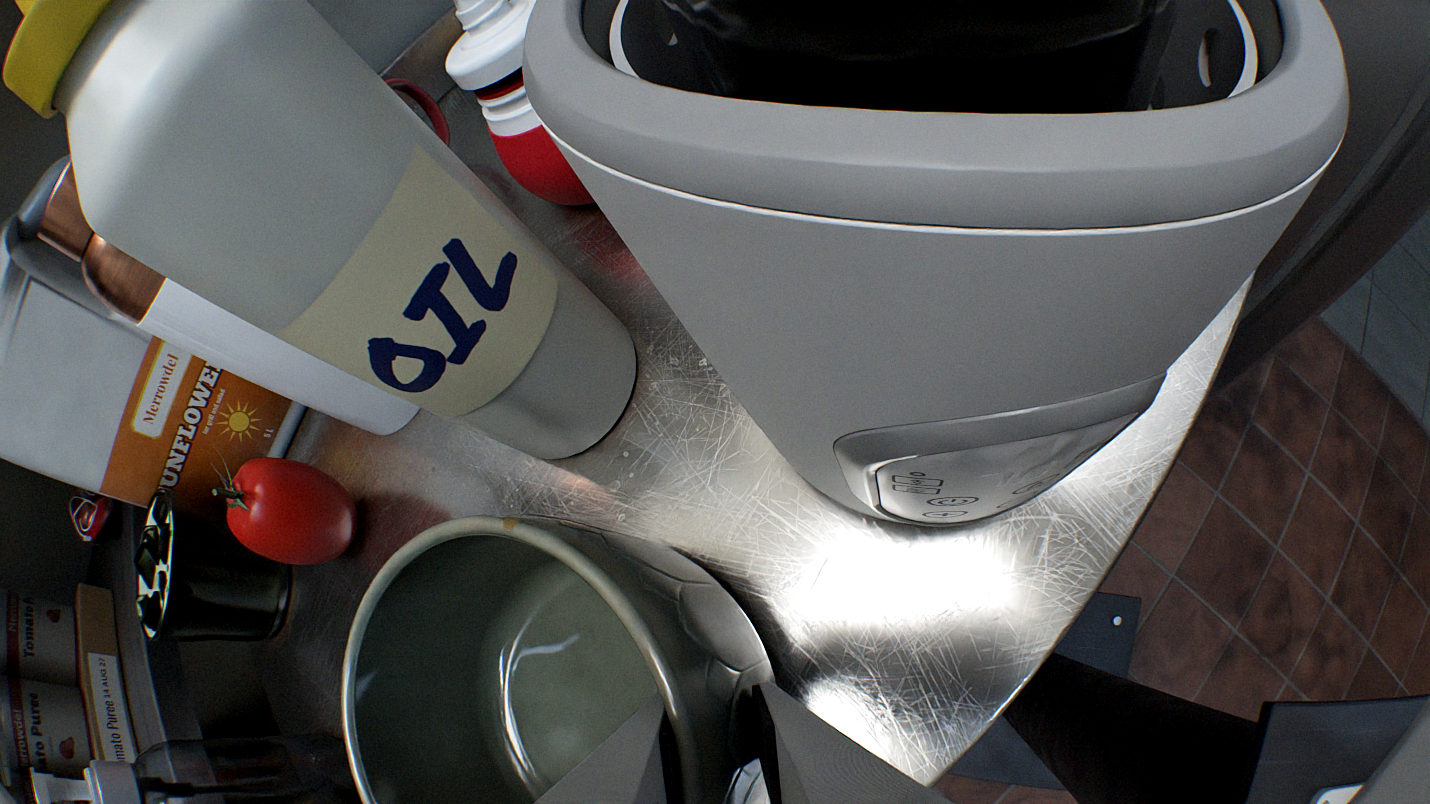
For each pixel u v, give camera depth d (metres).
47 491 0.206
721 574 0.178
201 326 0.134
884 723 0.147
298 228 0.079
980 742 0.808
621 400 0.202
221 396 0.221
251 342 0.155
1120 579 0.839
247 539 0.168
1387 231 0.189
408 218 0.100
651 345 0.216
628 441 0.204
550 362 0.160
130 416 0.167
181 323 0.126
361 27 0.286
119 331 0.149
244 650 0.505
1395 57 0.102
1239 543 0.772
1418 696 0.097
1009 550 0.154
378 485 0.239
